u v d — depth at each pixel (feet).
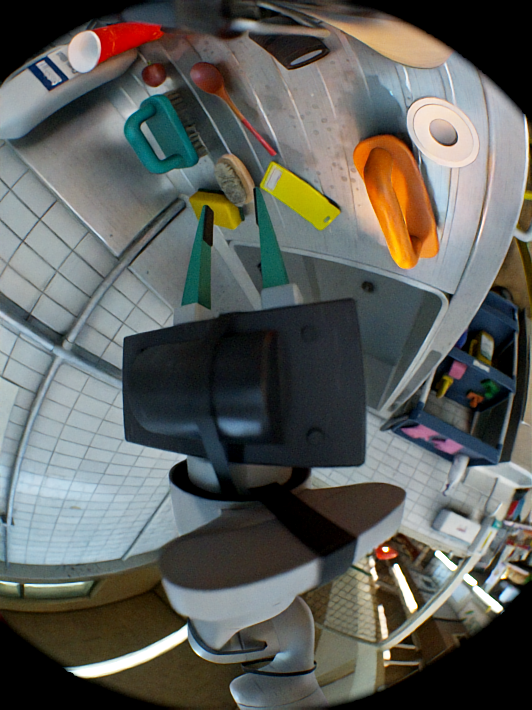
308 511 0.204
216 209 1.172
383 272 1.022
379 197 0.437
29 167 0.539
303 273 2.704
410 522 2.285
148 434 0.338
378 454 3.090
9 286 0.795
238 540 0.168
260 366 0.217
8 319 0.782
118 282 1.408
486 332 2.312
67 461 1.462
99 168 0.873
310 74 0.323
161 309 1.786
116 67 0.282
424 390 2.148
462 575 1.078
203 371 0.235
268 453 0.260
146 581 3.580
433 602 1.049
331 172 0.713
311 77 0.335
